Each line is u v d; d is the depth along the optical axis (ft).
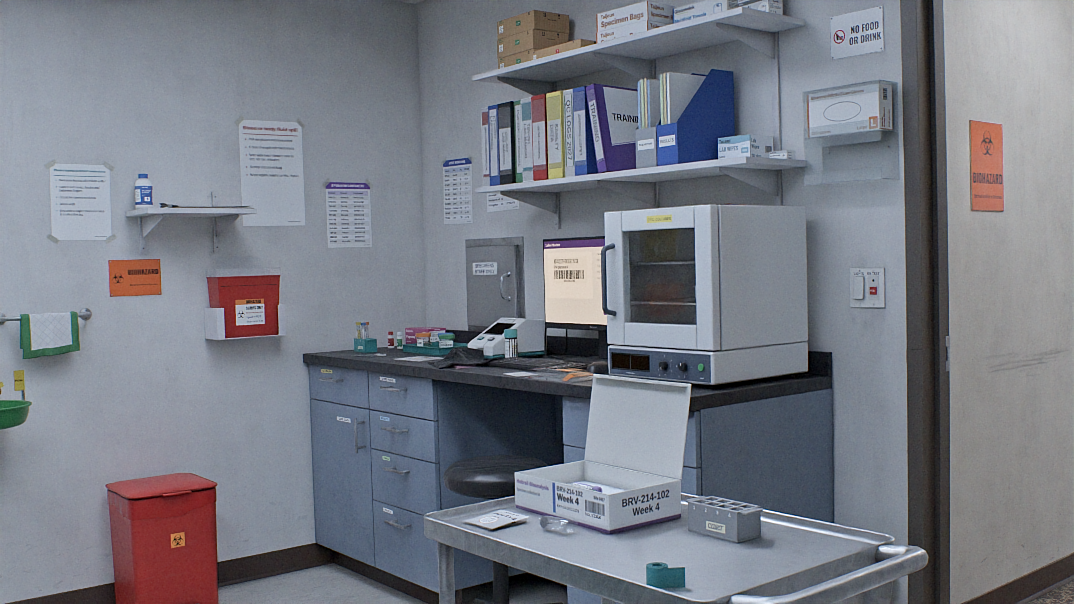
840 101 9.800
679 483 5.446
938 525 9.678
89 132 12.784
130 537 12.184
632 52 11.509
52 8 12.478
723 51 11.205
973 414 11.506
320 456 14.492
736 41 11.061
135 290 13.161
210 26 13.723
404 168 15.621
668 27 10.463
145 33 13.190
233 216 13.331
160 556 12.301
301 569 14.606
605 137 11.394
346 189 15.017
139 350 13.212
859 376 10.087
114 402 13.023
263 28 14.189
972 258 11.443
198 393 13.702
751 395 9.531
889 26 9.653
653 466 5.619
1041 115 12.434
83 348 12.779
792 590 4.263
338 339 14.977
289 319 14.499
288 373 14.500
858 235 10.025
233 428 14.009
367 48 15.198
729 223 9.459
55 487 12.587
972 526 11.540
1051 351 12.665
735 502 5.129
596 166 11.641
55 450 12.584
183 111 13.520
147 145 13.236
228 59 13.888
